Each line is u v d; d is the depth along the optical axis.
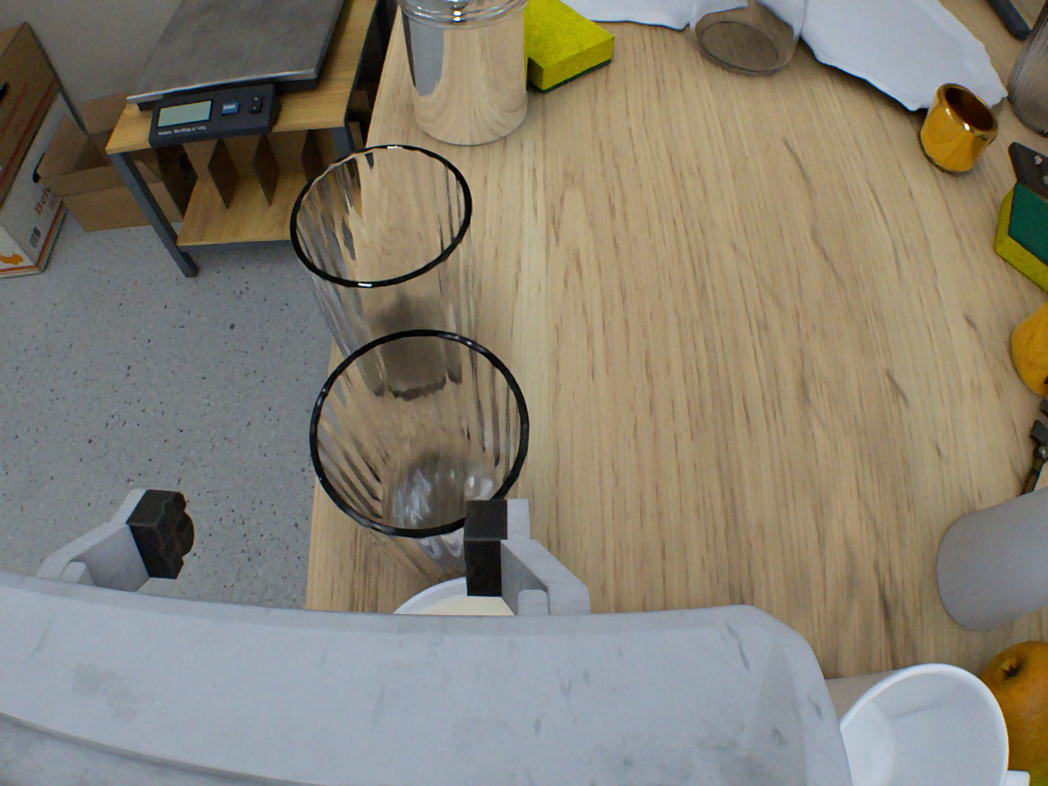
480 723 0.098
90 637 0.105
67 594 0.114
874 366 0.330
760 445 0.312
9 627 0.103
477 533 0.153
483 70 0.331
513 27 0.315
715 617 0.117
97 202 1.325
